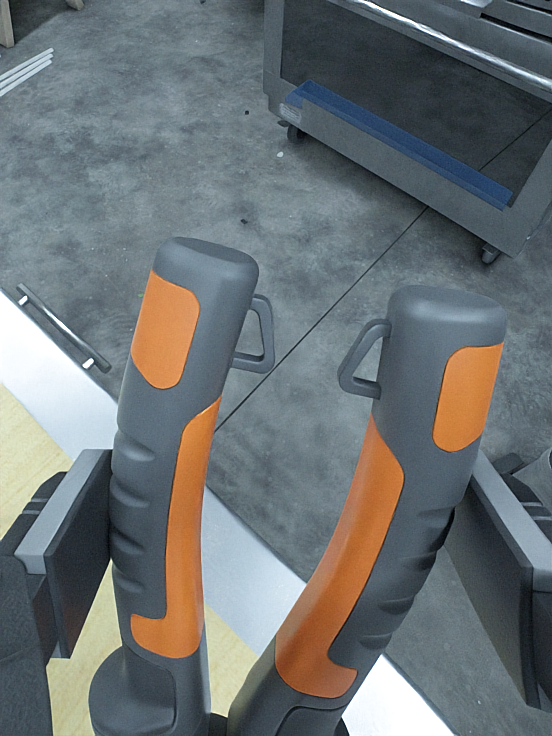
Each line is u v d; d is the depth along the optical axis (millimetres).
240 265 88
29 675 56
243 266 88
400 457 90
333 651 102
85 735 305
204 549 358
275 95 1646
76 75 2191
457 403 86
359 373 1400
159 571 102
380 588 96
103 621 335
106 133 1978
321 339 1460
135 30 2356
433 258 1590
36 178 1866
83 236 1709
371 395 95
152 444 95
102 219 1745
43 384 431
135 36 2328
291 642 108
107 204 1780
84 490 101
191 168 1854
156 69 2182
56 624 86
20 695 54
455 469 90
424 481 90
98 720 115
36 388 430
